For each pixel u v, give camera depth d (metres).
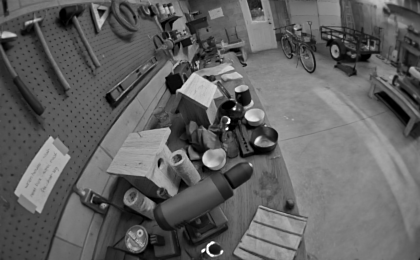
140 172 0.352
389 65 1.562
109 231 0.409
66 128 0.358
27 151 0.206
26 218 0.137
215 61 1.614
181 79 1.146
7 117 0.146
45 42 0.235
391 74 0.943
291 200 0.341
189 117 0.738
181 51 1.874
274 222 0.325
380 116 1.069
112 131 0.602
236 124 0.660
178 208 0.237
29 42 0.188
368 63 1.980
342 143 1.182
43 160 0.254
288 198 0.368
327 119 1.503
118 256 0.305
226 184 0.253
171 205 0.243
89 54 0.432
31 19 0.162
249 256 0.280
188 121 0.760
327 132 1.375
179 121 0.889
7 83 0.138
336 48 2.317
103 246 0.351
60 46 0.322
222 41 3.980
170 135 0.811
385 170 0.671
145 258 0.332
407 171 0.428
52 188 0.260
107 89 0.574
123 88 0.643
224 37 4.211
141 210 0.394
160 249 0.321
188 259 0.319
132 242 0.352
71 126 0.379
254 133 0.580
